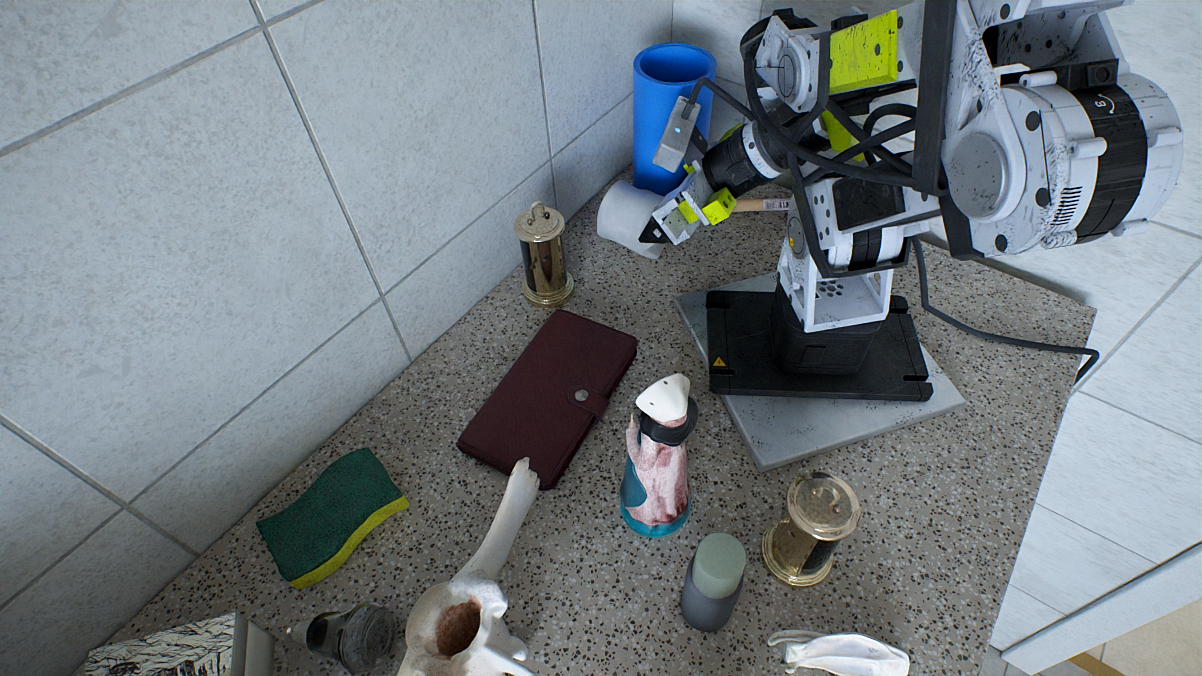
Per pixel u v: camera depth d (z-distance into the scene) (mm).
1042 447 603
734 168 622
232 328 484
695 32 802
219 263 452
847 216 471
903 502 573
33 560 437
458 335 700
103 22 338
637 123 740
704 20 784
